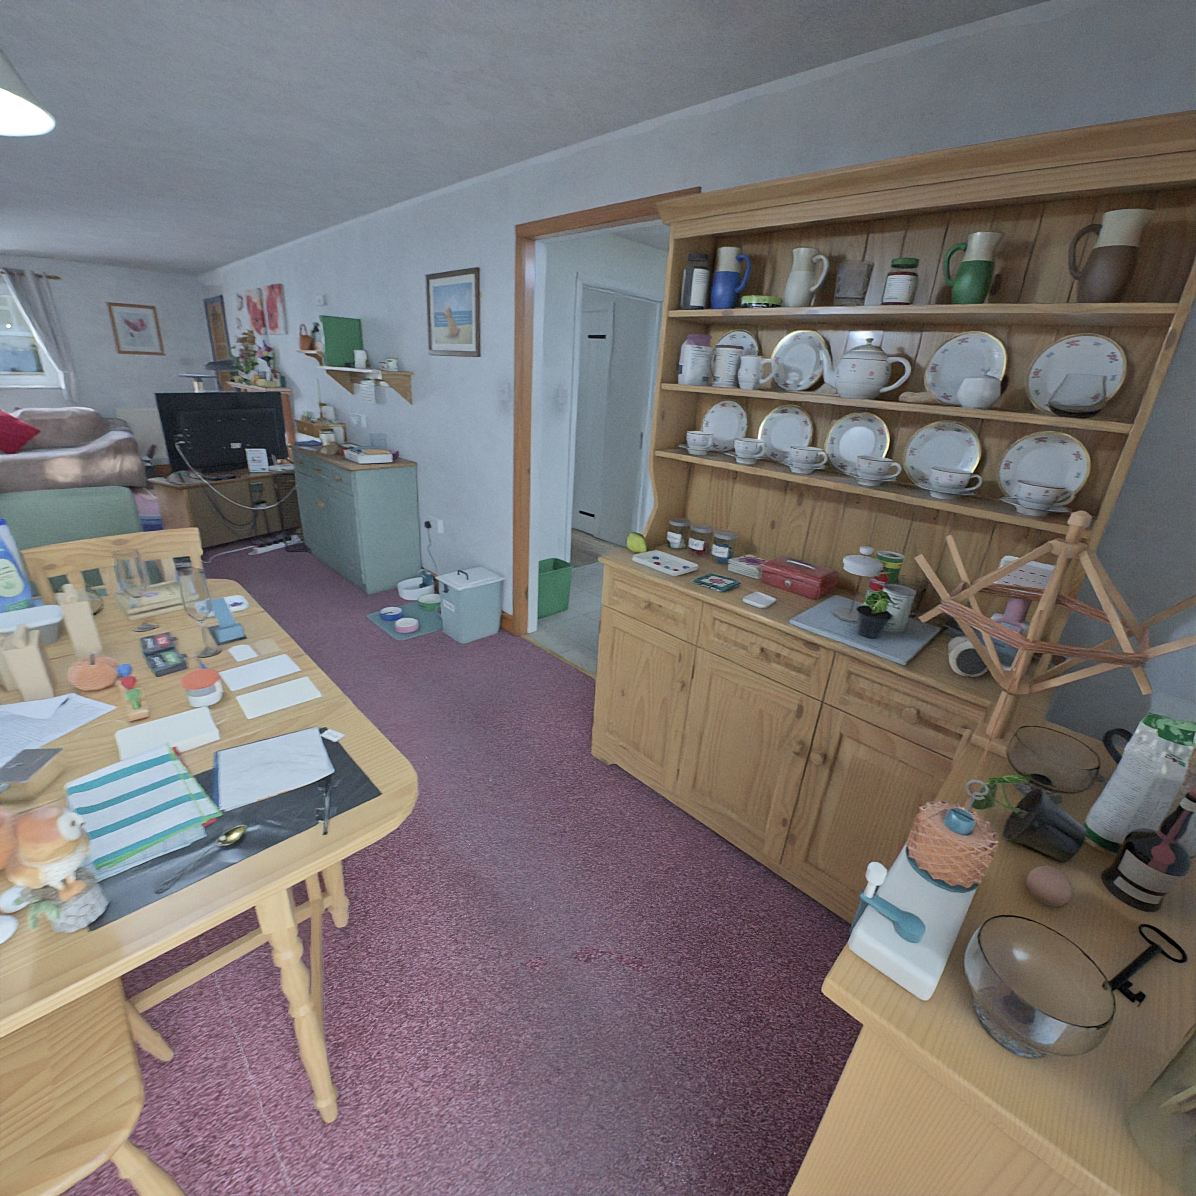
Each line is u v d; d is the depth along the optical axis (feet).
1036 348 4.226
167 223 12.519
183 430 12.941
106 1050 2.654
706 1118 3.742
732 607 5.168
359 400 13.185
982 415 4.009
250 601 5.425
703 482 6.708
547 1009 4.360
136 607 4.902
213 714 3.696
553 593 11.328
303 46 5.056
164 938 2.257
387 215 10.520
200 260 17.504
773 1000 4.525
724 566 6.238
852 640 4.507
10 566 4.530
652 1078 3.953
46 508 6.532
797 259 4.911
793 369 5.565
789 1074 4.020
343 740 3.543
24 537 6.499
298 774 3.204
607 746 7.083
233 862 2.626
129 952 2.187
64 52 5.221
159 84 5.869
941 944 1.809
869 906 1.946
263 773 3.188
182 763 3.218
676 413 6.298
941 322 4.520
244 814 2.907
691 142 5.925
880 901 1.897
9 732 3.360
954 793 2.688
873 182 4.087
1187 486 3.876
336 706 3.882
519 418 9.018
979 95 4.173
